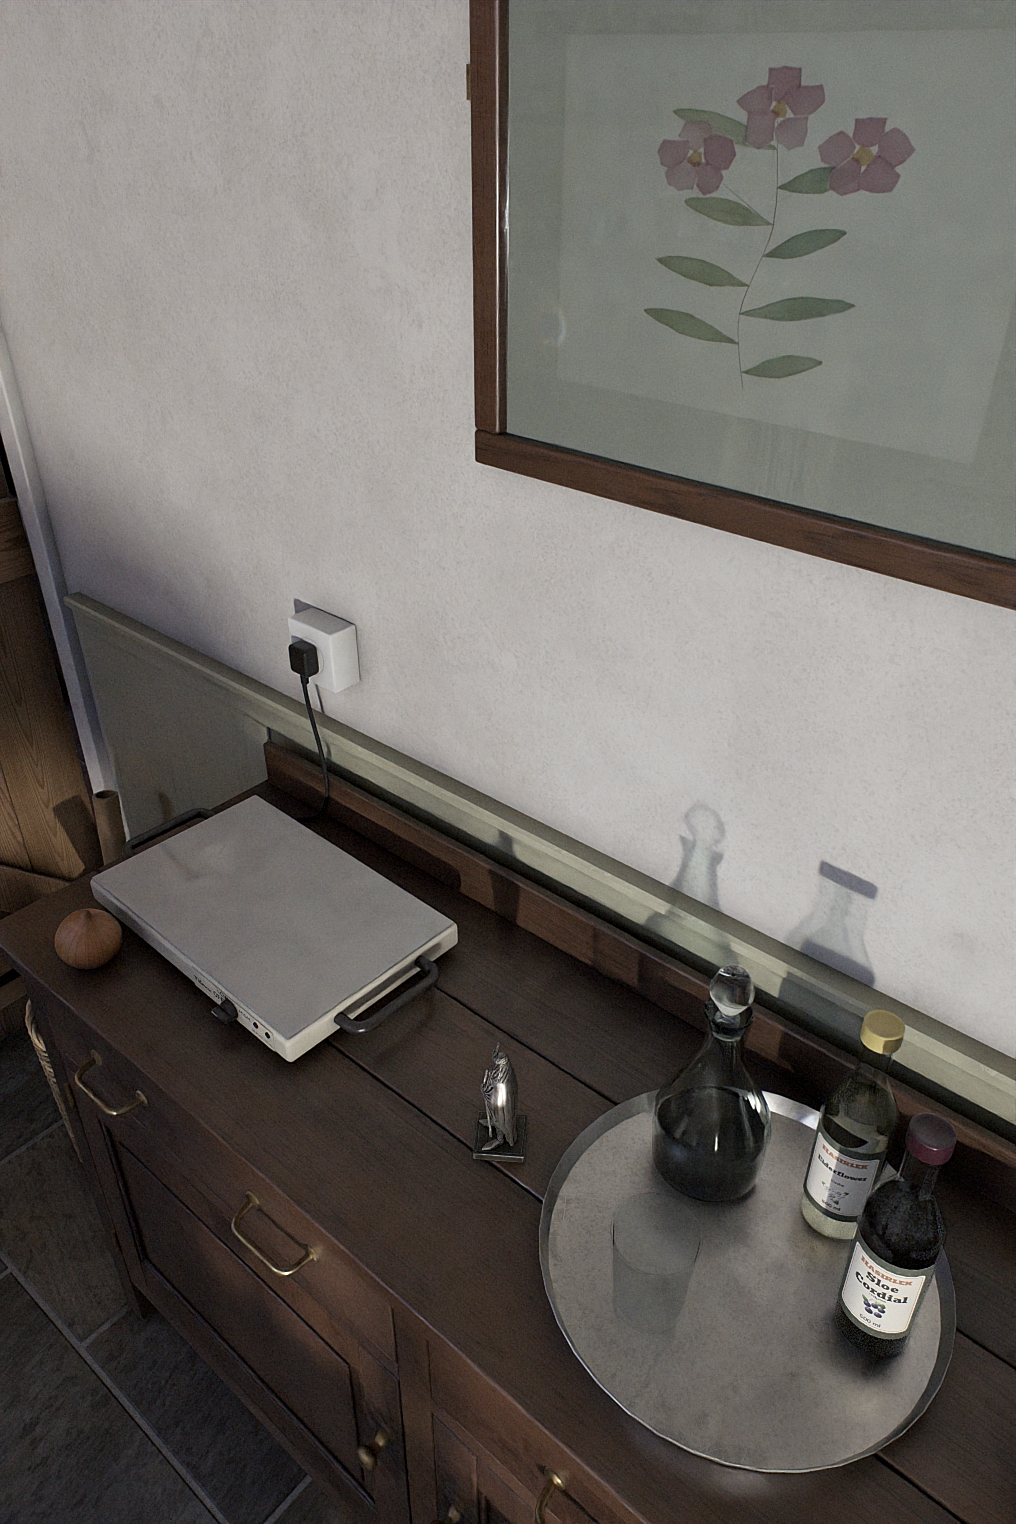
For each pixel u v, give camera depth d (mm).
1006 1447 847
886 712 937
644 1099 1099
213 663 1641
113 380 1511
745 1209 1009
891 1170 1029
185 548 1573
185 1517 1528
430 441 1159
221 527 1489
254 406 1331
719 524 939
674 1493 816
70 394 1601
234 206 1206
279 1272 1080
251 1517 1528
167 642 1699
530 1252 975
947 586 830
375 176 1059
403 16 965
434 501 1194
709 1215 1003
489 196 954
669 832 1170
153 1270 1580
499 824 1312
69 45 1275
